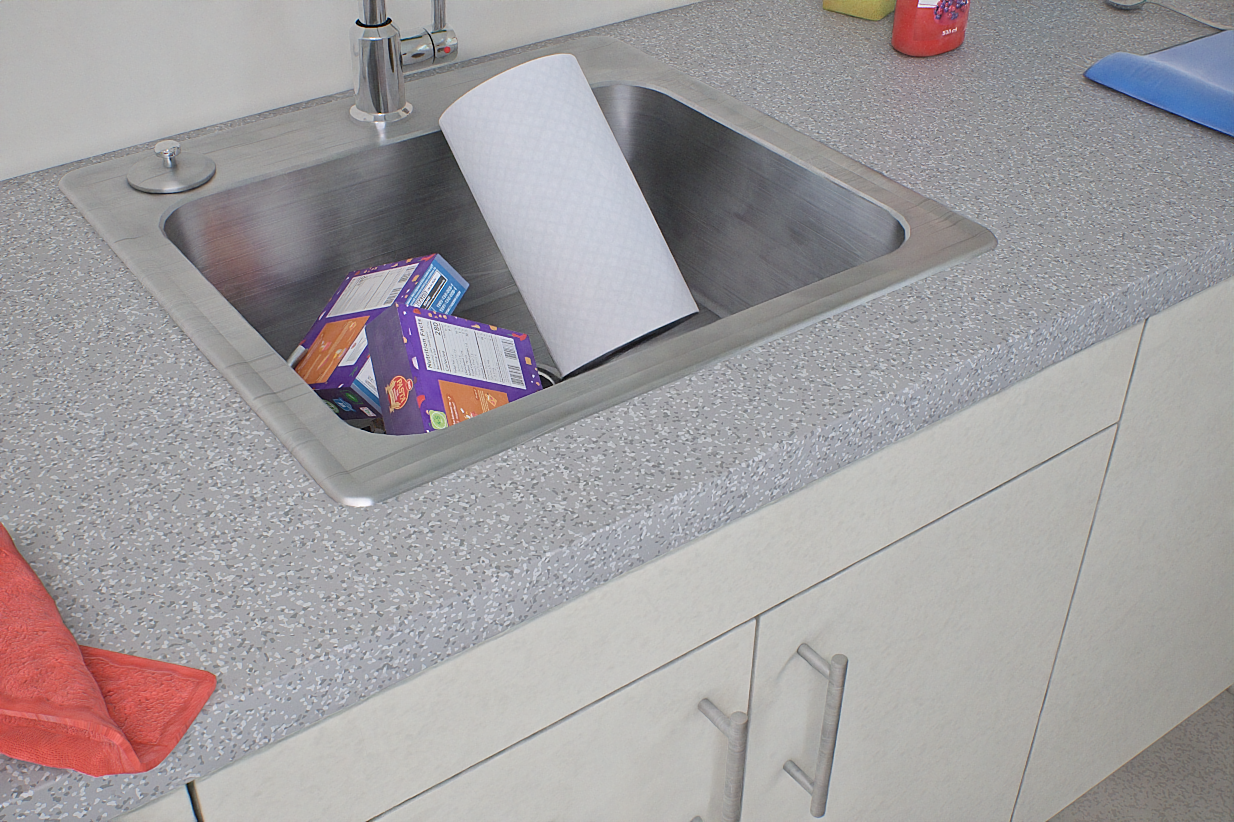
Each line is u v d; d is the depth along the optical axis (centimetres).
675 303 110.5
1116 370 111.9
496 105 109.1
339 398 104.4
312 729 76.3
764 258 120.3
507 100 108.9
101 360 89.5
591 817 97.4
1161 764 179.5
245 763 74.5
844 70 129.7
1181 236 104.2
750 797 109.8
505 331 105.5
